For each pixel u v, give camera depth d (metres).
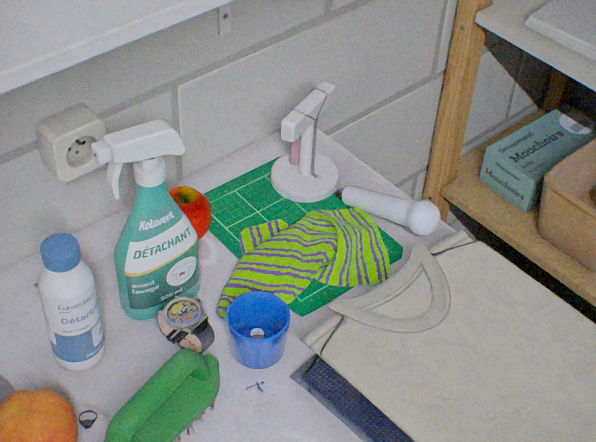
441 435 0.870
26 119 1.000
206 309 1.064
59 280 0.907
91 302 0.938
